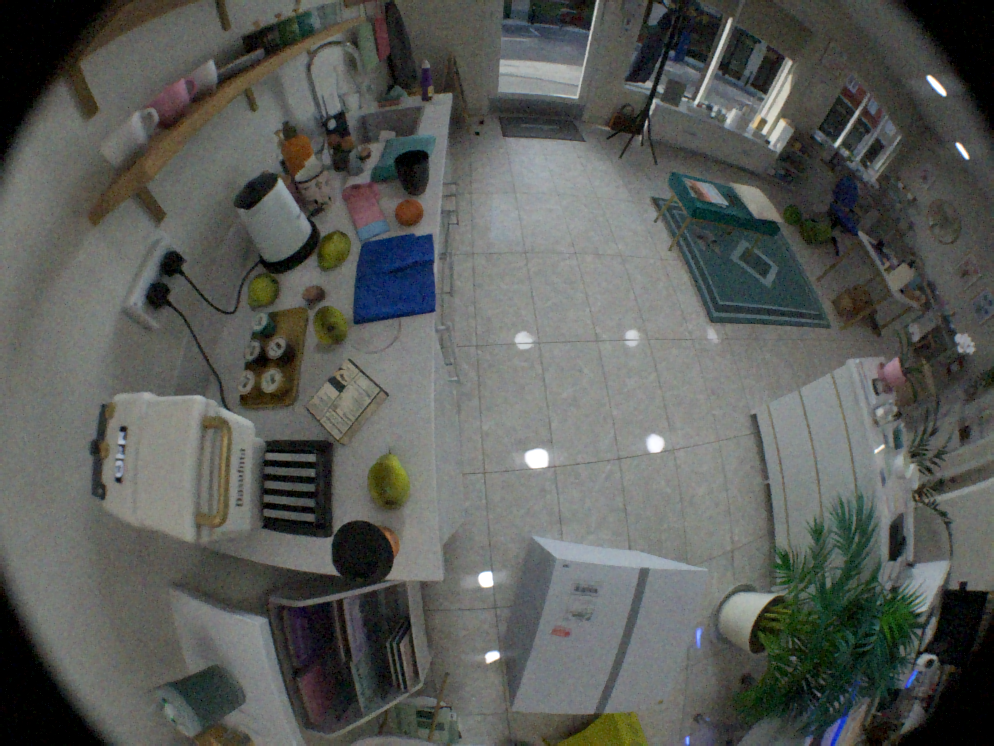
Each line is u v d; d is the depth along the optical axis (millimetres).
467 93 2270
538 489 1303
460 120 2451
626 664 620
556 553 831
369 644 665
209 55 216
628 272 1782
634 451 1384
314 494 401
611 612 689
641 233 1935
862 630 264
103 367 209
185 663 188
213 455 202
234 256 541
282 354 462
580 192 2054
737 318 1728
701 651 990
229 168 457
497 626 1065
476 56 1894
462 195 1959
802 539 970
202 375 457
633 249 1864
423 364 517
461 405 1421
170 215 320
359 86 1077
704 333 1662
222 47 235
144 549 228
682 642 640
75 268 128
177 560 297
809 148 2166
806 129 1968
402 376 507
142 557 217
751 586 1098
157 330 335
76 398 150
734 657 950
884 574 440
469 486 1291
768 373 1599
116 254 211
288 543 388
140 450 160
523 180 2064
